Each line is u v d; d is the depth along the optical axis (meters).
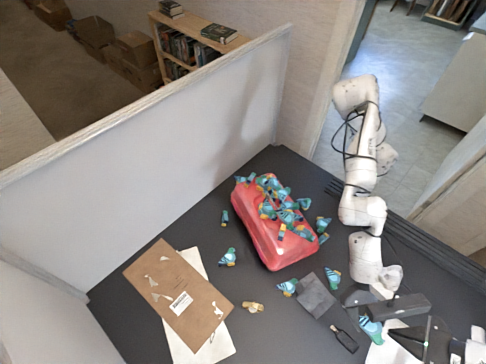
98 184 0.778
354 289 0.660
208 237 1.175
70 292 0.929
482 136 1.609
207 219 1.229
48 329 0.602
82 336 0.745
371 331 0.678
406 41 3.784
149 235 1.135
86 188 0.754
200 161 1.105
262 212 1.020
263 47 0.989
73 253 0.861
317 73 1.677
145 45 2.676
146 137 0.813
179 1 2.153
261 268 1.094
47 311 0.669
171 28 2.203
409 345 0.609
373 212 0.589
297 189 1.335
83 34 3.175
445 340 0.578
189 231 1.191
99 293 1.031
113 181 0.814
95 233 0.884
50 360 0.514
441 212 1.643
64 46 3.615
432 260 1.109
